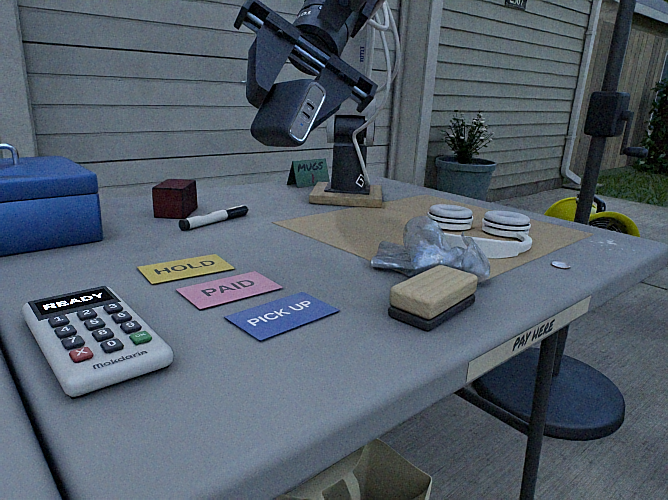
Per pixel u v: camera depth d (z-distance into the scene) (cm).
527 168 477.9
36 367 38.5
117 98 240.4
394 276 60.8
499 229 79.5
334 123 94.4
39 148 224.4
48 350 37.8
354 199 94.0
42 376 37.4
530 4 407.7
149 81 248.4
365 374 39.8
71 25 219.6
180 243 68.8
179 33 251.2
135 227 75.0
